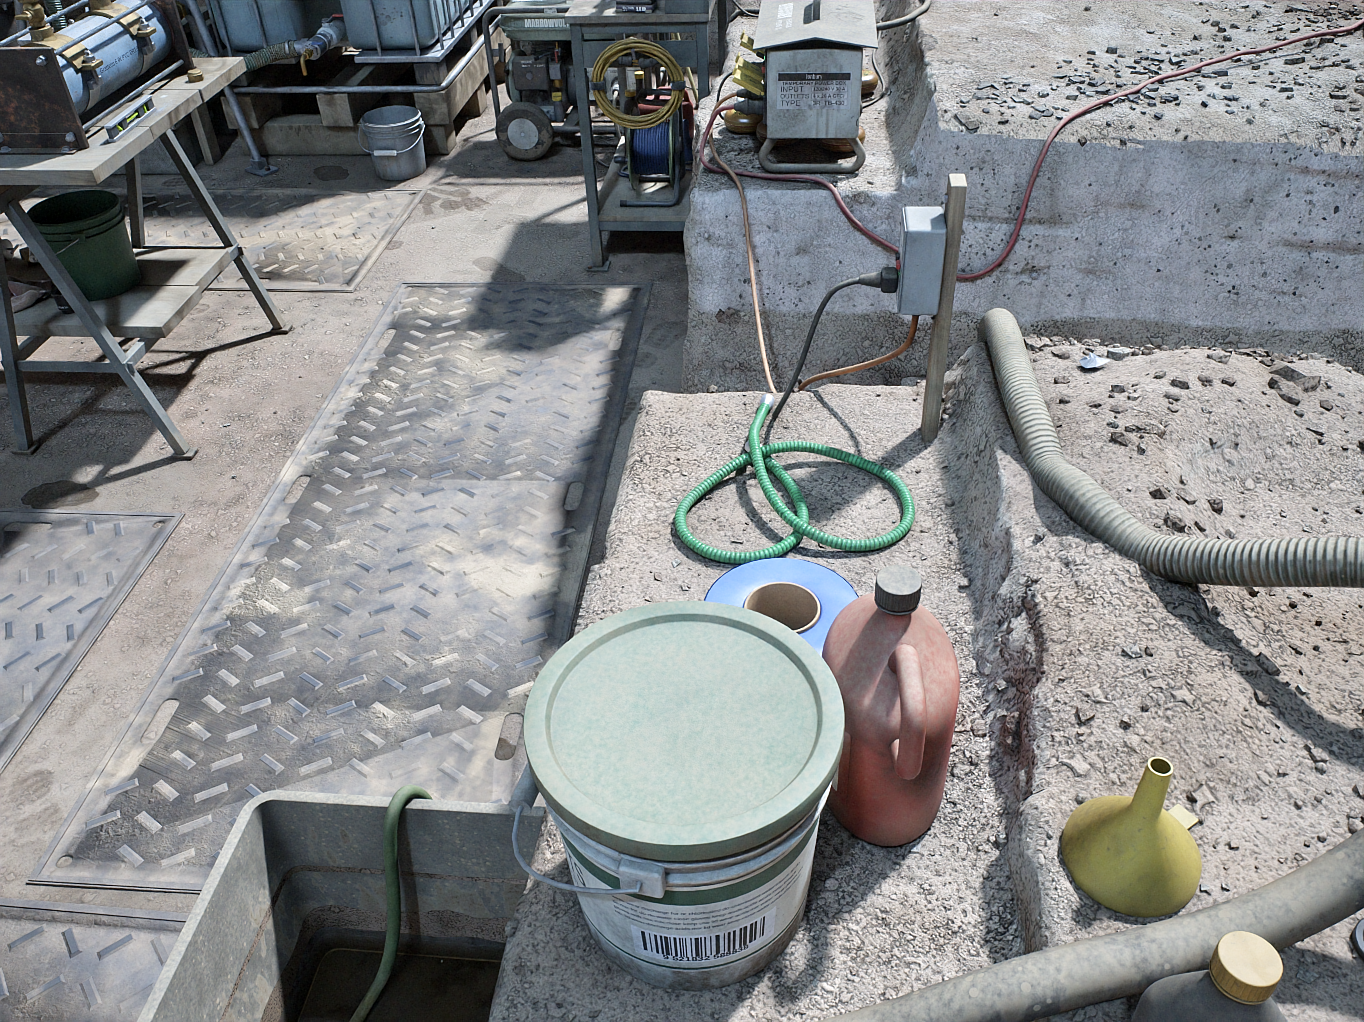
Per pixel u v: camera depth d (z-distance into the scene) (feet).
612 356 11.571
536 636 8.365
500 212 14.615
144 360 11.936
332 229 14.372
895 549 4.692
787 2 8.040
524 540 9.280
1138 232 7.387
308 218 14.680
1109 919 3.012
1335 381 4.878
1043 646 3.737
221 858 5.414
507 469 10.079
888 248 7.730
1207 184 7.155
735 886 2.863
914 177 7.452
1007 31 8.470
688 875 2.785
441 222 14.442
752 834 2.678
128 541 9.485
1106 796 3.240
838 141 8.078
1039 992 2.734
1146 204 7.283
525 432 10.535
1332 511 4.311
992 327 5.133
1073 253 7.503
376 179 15.687
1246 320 7.503
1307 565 3.434
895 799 3.376
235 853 5.466
